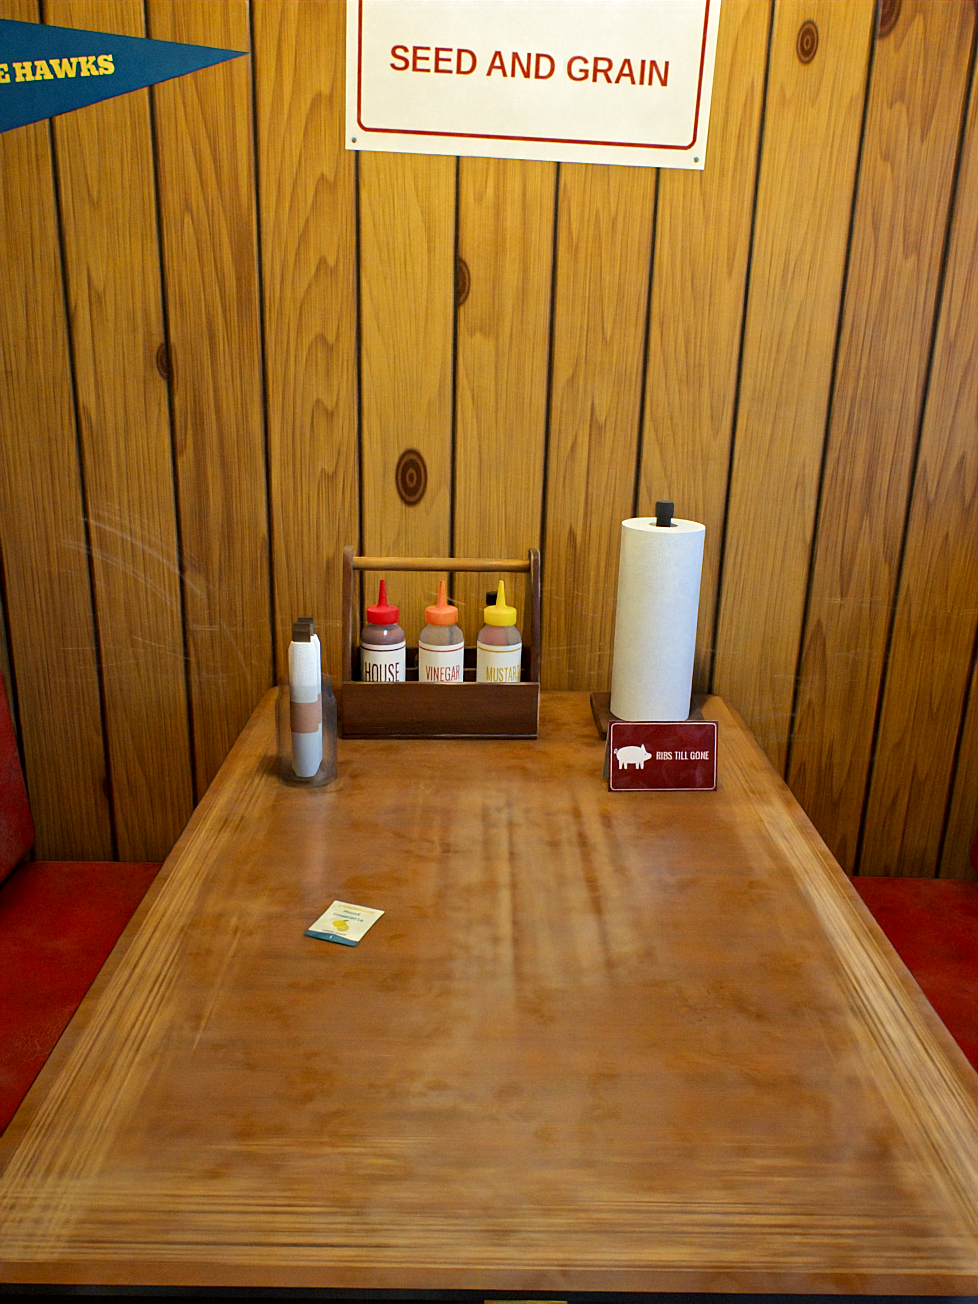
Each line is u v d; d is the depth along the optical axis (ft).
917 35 4.639
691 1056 2.758
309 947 3.190
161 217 4.833
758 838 3.958
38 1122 2.471
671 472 5.198
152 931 3.250
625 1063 2.725
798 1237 2.215
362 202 4.821
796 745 5.634
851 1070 2.722
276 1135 2.452
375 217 4.840
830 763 5.667
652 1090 2.631
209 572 5.327
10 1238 2.159
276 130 4.730
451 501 5.231
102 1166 2.348
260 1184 2.312
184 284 4.919
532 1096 2.599
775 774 4.536
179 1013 2.871
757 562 5.336
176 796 5.692
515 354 5.025
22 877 5.454
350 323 4.977
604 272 4.919
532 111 4.711
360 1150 2.414
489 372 5.049
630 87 4.686
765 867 3.744
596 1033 2.838
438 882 3.582
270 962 3.110
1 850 5.230
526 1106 2.565
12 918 5.060
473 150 4.756
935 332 5.012
